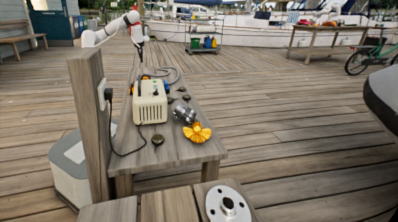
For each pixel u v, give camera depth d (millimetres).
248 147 1502
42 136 1586
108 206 457
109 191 631
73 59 449
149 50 4920
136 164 621
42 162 1327
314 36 3609
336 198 1122
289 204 1073
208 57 4304
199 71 3316
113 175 605
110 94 554
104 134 583
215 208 441
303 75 3195
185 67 3531
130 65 3598
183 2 12348
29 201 1073
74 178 911
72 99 2221
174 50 4972
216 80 2904
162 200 471
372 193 1161
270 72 3324
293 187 1173
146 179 1202
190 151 681
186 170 1267
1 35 3916
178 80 1365
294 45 5937
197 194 487
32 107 2040
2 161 1348
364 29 3806
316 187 1182
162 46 5474
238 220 419
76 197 961
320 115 1979
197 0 12442
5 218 994
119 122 848
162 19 6670
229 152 1433
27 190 1136
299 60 4171
